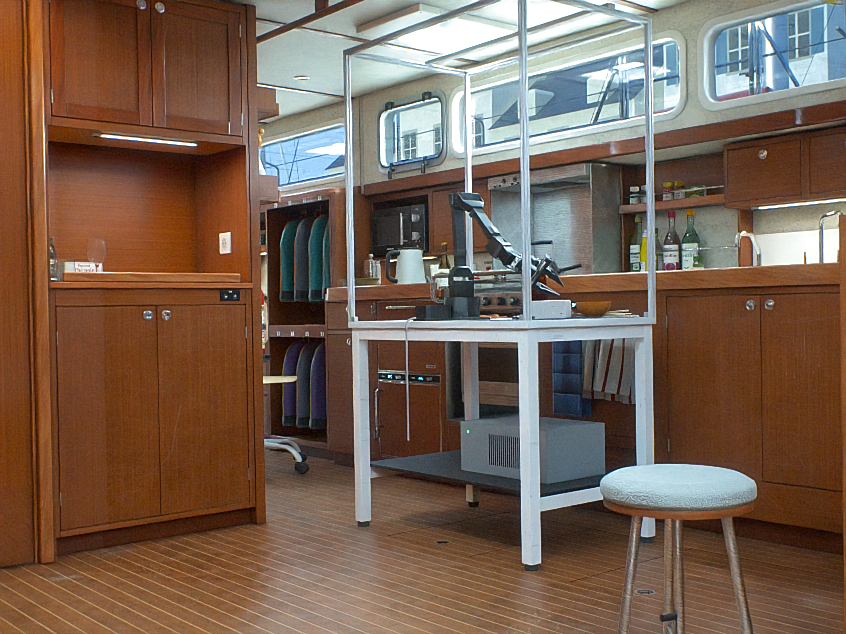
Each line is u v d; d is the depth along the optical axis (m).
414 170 5.218
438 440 4.687
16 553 3.301
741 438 3.479
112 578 3.132
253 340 3.885
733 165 3.942
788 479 3.349
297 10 3.966
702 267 4.110
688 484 1.995
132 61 3.582
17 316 3.305
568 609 2.725
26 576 3.175
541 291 3.456
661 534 3.602
